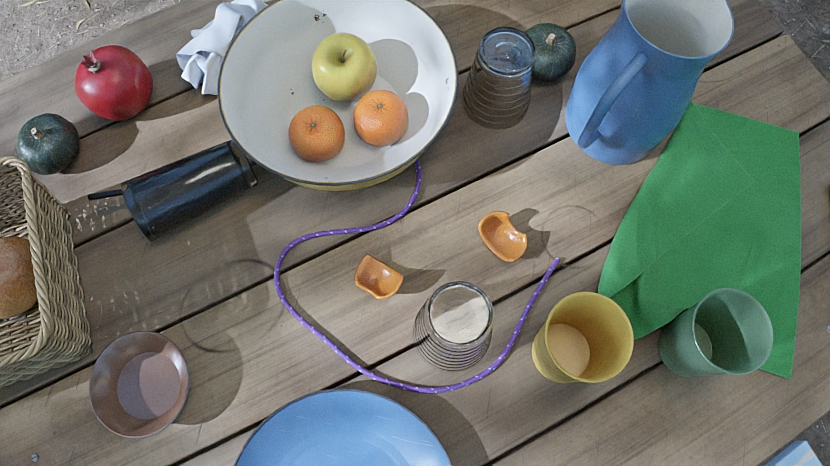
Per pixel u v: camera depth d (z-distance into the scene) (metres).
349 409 0.549
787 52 0.729
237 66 0.626
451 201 0.643
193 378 0.570
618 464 0.545
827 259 0.624
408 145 0.644
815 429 1.265
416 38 0.663
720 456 0.547
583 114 0.613
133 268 0.610
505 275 0.613
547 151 0.667
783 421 0.559
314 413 0.547
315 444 0.546
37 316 0.584
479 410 0.563
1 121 0.674
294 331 0.589
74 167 0.652
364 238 0.626
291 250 0.620
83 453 0.540
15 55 1.617
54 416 0.551
